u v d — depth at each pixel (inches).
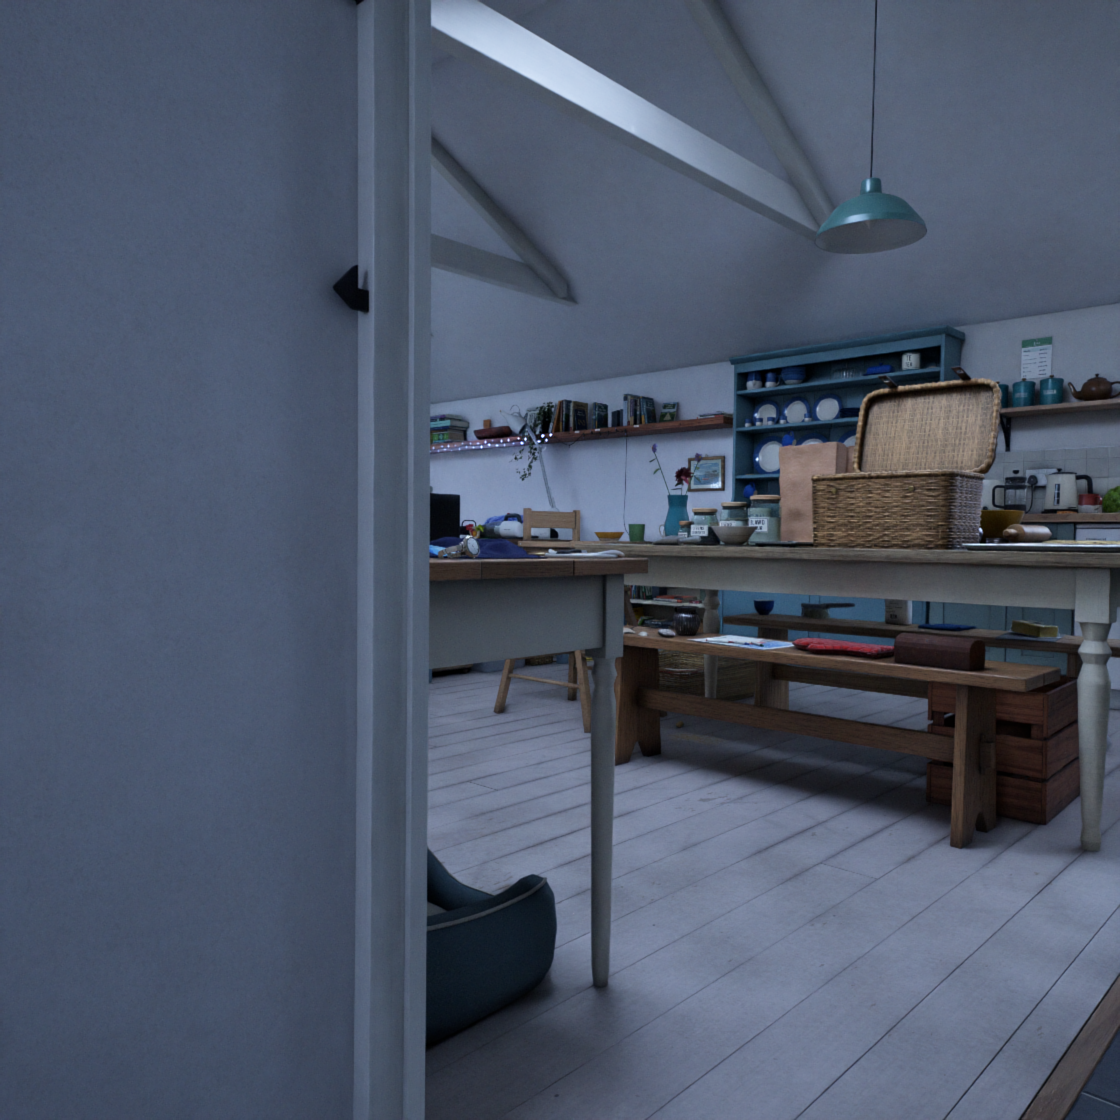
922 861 86.91
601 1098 49.78
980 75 149.06
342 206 38.58
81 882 31.73
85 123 31.19
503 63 121.04
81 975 31.84
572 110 133.61
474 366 294.67
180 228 33.60
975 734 92.50
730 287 217.33
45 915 30.94
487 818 98.31
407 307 39.74
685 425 244.08
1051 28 138.85
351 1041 40.11
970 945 69.16
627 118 140.09
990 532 117.50
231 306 35.10
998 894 79.19
